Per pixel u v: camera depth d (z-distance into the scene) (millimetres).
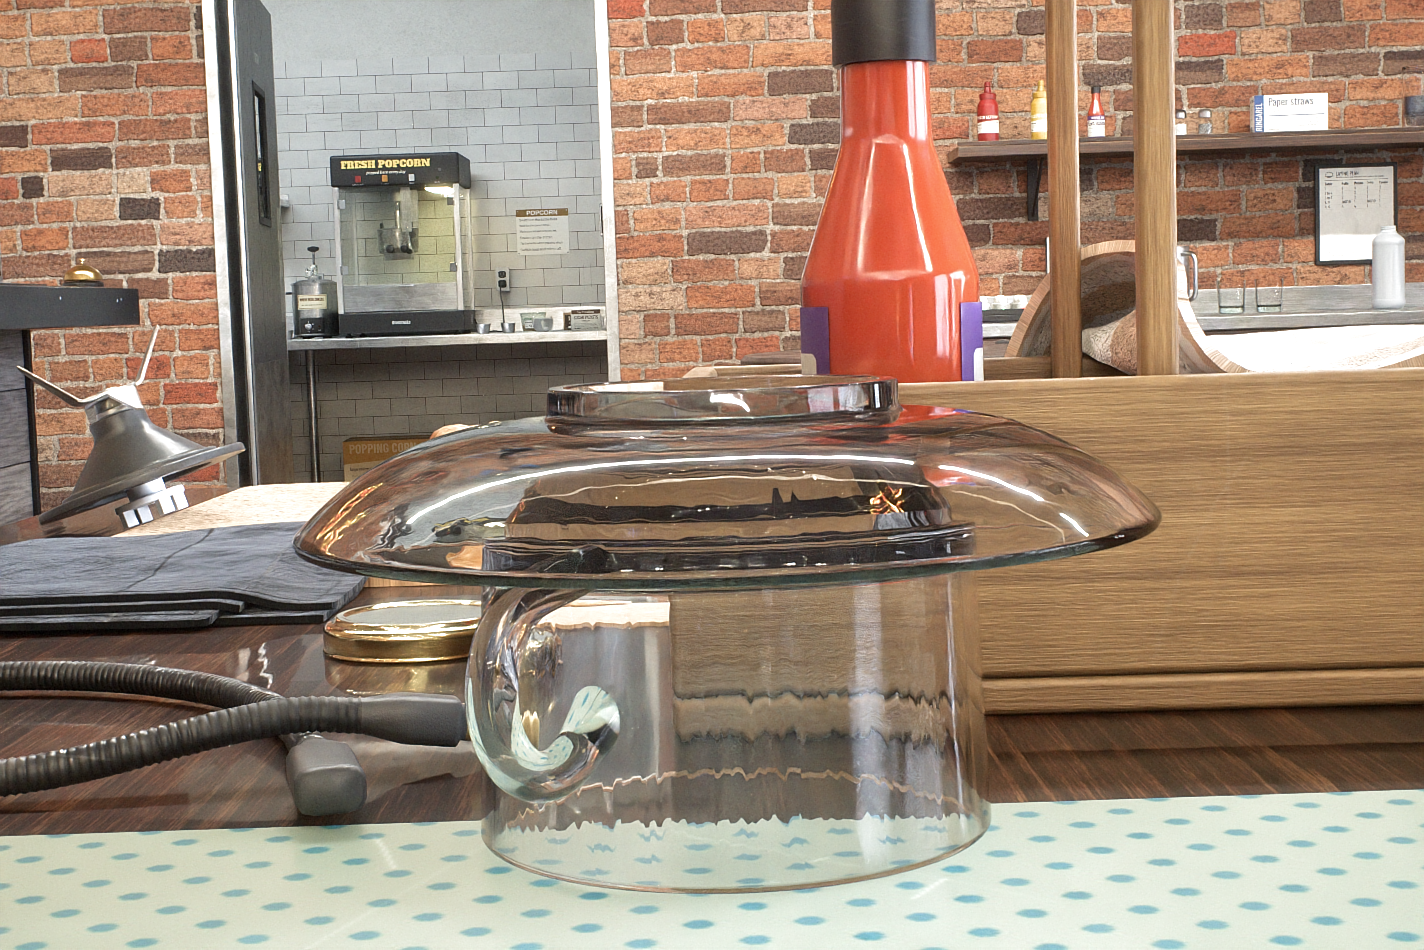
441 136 8925
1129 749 393
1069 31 556
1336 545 422
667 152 5817
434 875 316
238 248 5907
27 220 5826
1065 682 427
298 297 8604
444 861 324
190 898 308
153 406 5872
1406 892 291
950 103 5808
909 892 299
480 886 310
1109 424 421
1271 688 425
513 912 296
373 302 8480
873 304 515
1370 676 424
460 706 398
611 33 5788
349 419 9029
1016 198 5832
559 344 9005
